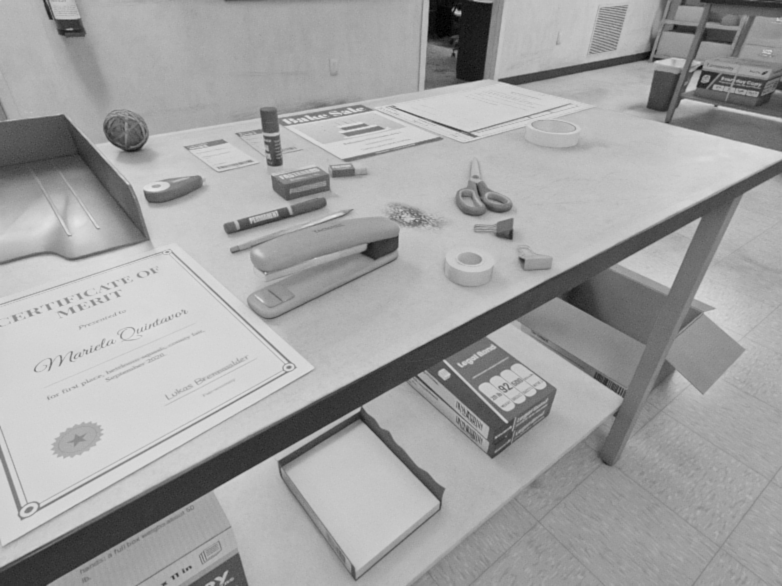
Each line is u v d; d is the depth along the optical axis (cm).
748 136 392.1
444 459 113.8
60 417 36.5
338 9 365.1
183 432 35.6
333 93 394.1
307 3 349.2
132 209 58.1
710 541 122.8
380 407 126.0
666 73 432.8
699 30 378.8
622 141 92.7
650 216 66.8
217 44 325.6
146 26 297.6
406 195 70.6
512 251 58.2
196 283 50.9
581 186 74.8
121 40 293.3
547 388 119.1
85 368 40.7
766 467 140.9
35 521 30.0
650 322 174.3
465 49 521.9
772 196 297.0
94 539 30.9
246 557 94.9
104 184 68.4
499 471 111.6
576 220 65.3
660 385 165.8
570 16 525.8
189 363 41.4
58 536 29.6
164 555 69.2
